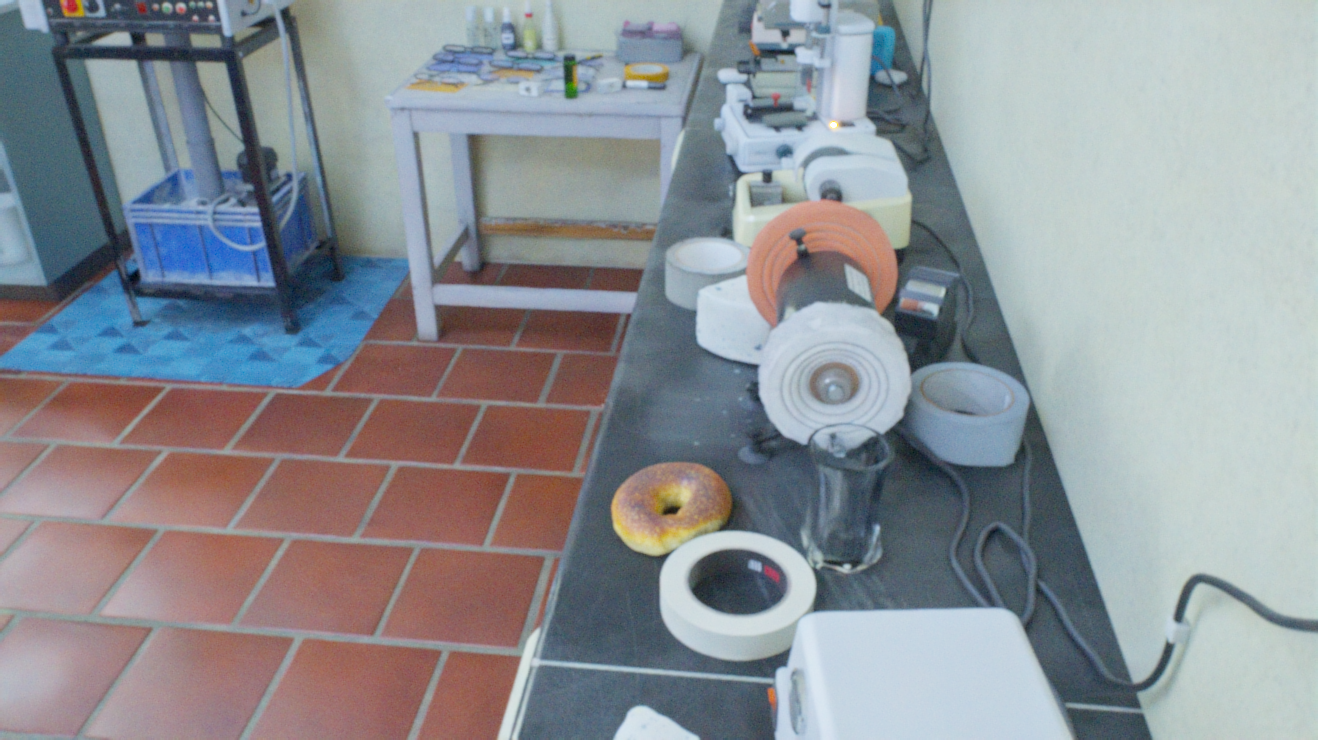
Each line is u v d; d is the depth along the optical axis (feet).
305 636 6.362
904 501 3.101
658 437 3.395
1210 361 2.161
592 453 3.350
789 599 2.634
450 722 5.788
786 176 4.619
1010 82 4.181
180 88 9.040
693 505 2.948
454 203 10.632
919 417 3.272
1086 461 2.952
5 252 10.154
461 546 7.059
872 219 3.412
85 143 8.873
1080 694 2.473
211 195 9.503
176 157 10.145
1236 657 1.977
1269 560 1.869
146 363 9.144
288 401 8.614
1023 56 3.979
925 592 2.771
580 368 9.027
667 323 4.054
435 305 9.344
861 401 2.920
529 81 8.663
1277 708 1.814
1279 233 1.895
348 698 5.940
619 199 10.409
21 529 7.241
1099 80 3.013
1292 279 1.839
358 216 10.824
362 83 10.134
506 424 8.301
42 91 9.760
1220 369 2.112
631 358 3.828
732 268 4.095
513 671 6.100
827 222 3.388
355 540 7.121
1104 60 2.976
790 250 3.442
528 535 7.141
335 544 7.080
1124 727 2.389
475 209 10.439
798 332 2.812
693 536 2.903
